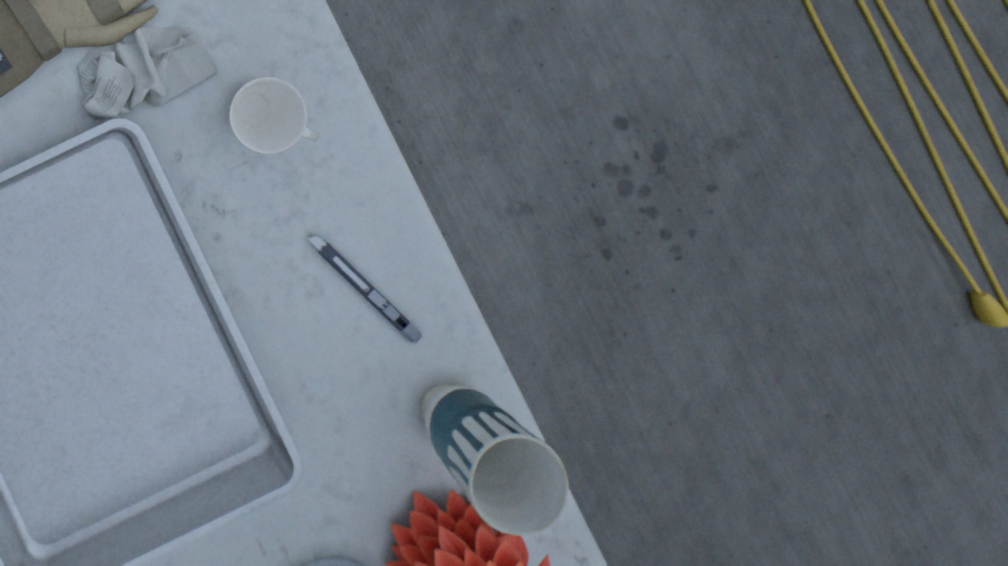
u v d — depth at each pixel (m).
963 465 1.298
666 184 1.321
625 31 1.333
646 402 1.303
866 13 1.328
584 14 1.335
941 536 1.292
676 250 1.315
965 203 1.319
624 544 1.292
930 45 1.332
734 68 1.330
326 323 0.583
